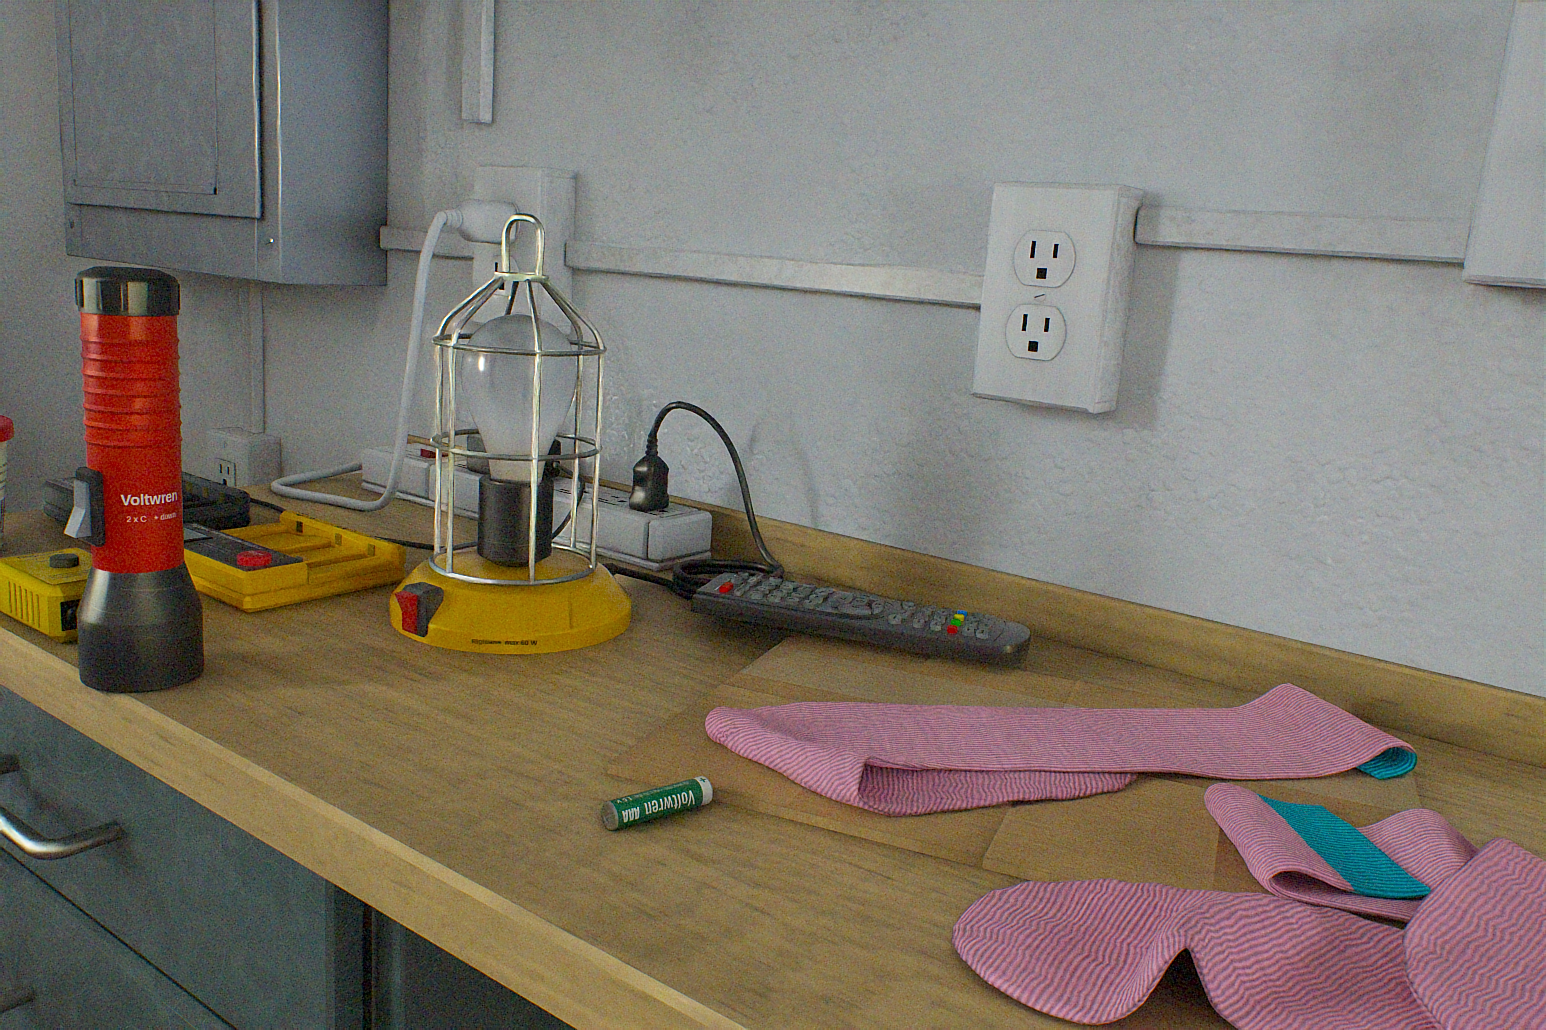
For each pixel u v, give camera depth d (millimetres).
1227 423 629
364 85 972
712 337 824
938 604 734
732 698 553
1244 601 636
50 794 630
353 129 971
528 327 614
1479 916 381
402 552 702
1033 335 648
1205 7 610
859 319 754
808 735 499
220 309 1183
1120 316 643
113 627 511
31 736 635
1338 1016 347
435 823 426
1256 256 611
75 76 1081
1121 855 431
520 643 602
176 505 524
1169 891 402
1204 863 430
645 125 836
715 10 788
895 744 499
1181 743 531
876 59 723
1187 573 652
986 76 684
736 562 774
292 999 510
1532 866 411
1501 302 551
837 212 753
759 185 785
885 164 729
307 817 438
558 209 870
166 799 555
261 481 1140
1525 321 546
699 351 833
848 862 420
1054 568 697
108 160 1065
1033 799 466
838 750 460
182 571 532
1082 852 431
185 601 530
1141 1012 347
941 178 708
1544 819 498
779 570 741
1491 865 407
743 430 819
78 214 1123
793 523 799
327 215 967
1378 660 595
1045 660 654
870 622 627
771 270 774
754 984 346
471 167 945
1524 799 517
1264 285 610
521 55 897
